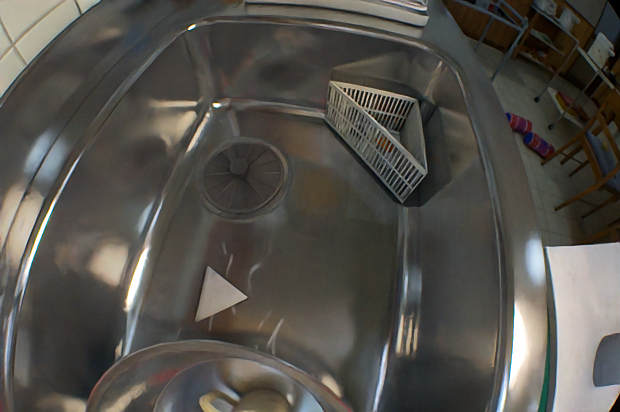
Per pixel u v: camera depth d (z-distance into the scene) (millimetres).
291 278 345
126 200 303
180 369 274
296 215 387
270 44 360
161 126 349
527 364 122
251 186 403
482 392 132
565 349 174
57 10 152
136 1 262
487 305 166
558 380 157
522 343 130
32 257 160
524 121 1305
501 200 186
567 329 185
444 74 305
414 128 373
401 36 306
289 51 367
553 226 1069
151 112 317
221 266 351
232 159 426
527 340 131
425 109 373
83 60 220
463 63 283
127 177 297
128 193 305
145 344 294
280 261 356
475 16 1775
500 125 228
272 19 321
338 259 357
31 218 170
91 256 246
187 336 304
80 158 213
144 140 317
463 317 194
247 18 324
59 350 183
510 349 131
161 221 373
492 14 798
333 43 339
